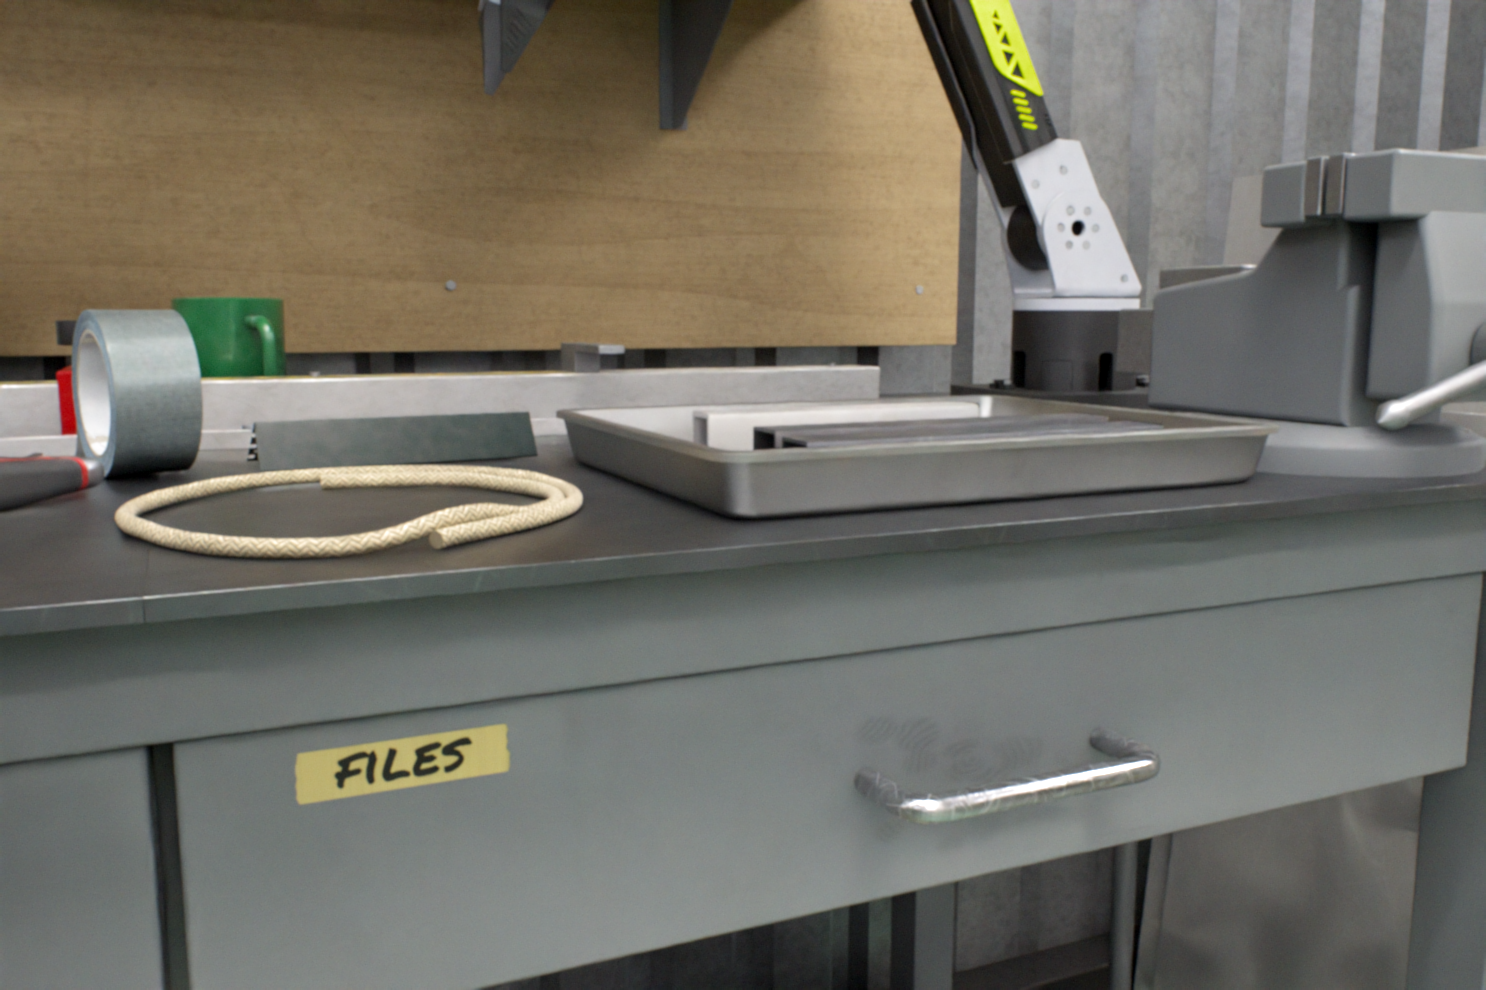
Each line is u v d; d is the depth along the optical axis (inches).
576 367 36.22
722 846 20.09
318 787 17.24
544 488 21.77
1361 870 48.71
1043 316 35.65
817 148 49.43
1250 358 27.86
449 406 34.75
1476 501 26.30
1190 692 23.99
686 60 45.05
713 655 19.20
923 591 20.68
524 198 44.83
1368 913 48.37
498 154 44.24
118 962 16.46
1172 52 59.59
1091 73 57.78
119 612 14.35
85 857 16.12
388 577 15.59
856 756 20.94
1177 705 23.90
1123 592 22.52
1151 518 20.75
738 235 48.51
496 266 44.74
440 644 17.38
